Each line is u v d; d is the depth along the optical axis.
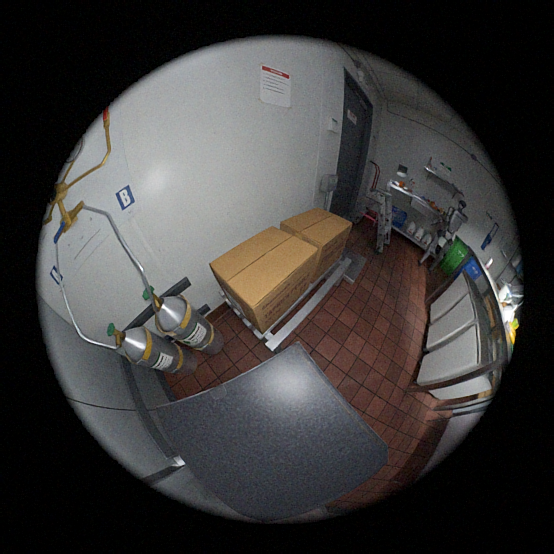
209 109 0.197
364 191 2.082
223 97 0.176
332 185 0.965
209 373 0.748
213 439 0.176
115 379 0.212
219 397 0.271
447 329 0.495
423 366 0.553
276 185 0.715
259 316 0.508
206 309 0.828
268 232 0.691
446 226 1.128
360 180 1.668
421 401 0.422
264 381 0.312
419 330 0.865
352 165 1.380
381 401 0.561
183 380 0.678
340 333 0.949
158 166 0.246
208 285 0.780
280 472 0.113
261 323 0.565
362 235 1.830
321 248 0.651
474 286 0.350
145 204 0.294
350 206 2.106
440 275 1.349
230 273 0.514
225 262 0.553
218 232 0.639
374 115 0.707
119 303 0.344
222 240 0.687
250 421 0.233
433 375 0.386
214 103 0.183
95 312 0.221
